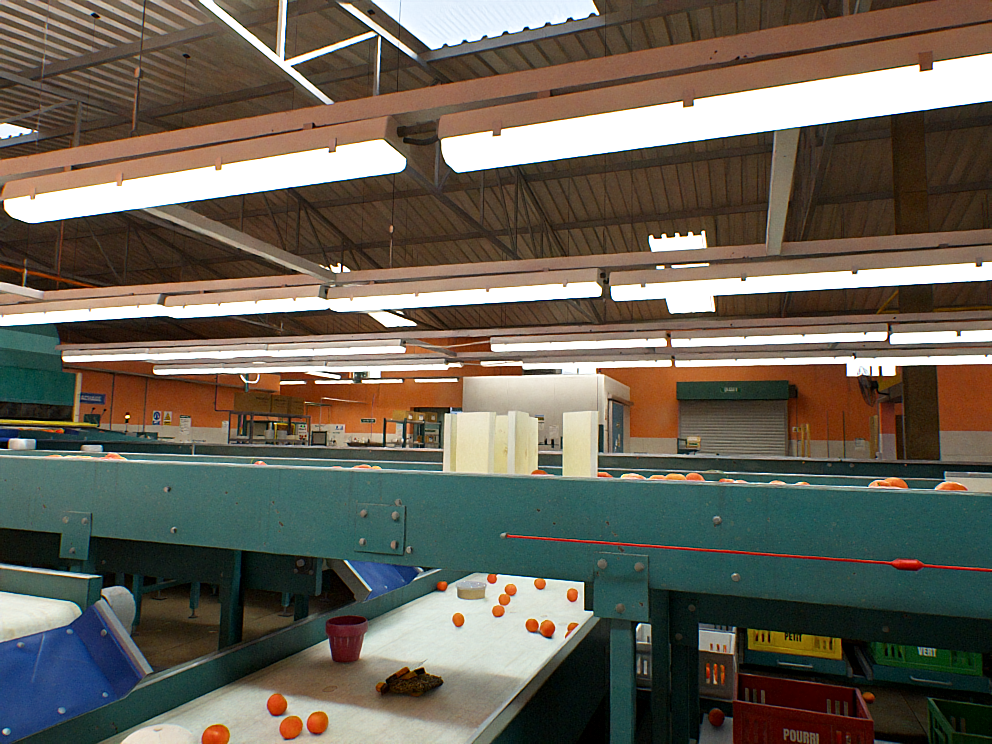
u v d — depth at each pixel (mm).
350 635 2239
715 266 2276
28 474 2152
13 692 1419
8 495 2175
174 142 1542
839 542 1328
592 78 1197
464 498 1617
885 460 3932
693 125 1119
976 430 6955
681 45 1146
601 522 1496
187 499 1914
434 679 2012
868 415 15701
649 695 2639
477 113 1244
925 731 3350
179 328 21133
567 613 2971
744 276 2231
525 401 15132
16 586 1783
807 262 2173
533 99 1262
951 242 2058
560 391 14868
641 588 1447
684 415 17095
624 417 16858
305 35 7521
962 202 11334
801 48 1077
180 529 1912
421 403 19839
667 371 17425
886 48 1009
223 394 15494
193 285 3118
